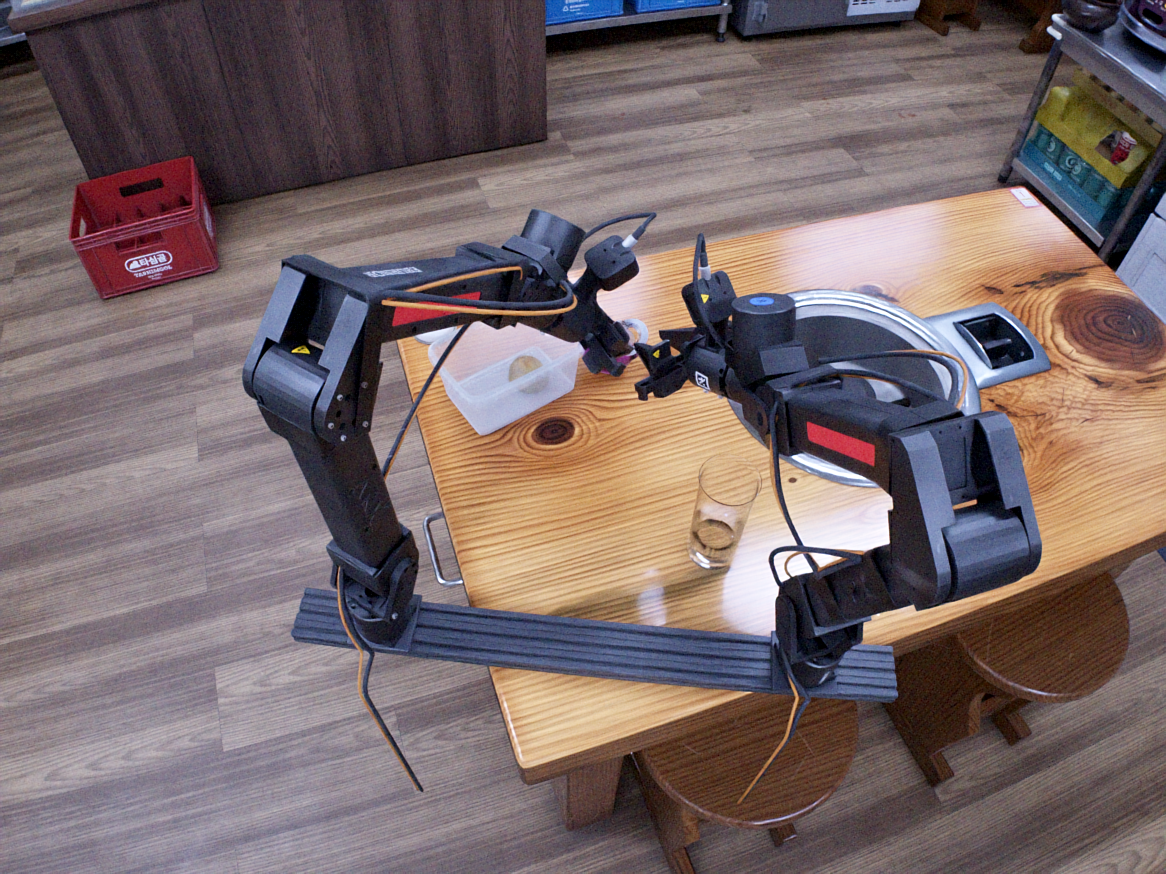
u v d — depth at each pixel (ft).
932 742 4.750
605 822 4.753
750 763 3.581
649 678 2.828
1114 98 7.631
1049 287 4.215
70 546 5.831
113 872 4.449
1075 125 7.907
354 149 8.419
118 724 5.018
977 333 4.157
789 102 9.812
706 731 3.672
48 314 7.386
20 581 5.632
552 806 4.807
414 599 2.957
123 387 6.814
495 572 3.130
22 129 9.535
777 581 2.567
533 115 8.814
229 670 5.284
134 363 6.989
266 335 1.913
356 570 2.539
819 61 10.526
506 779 4.902
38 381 6.853
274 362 1.900
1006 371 3.806
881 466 1.891
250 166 8.150
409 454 6.413
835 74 10.314
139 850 4.540
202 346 7.120
